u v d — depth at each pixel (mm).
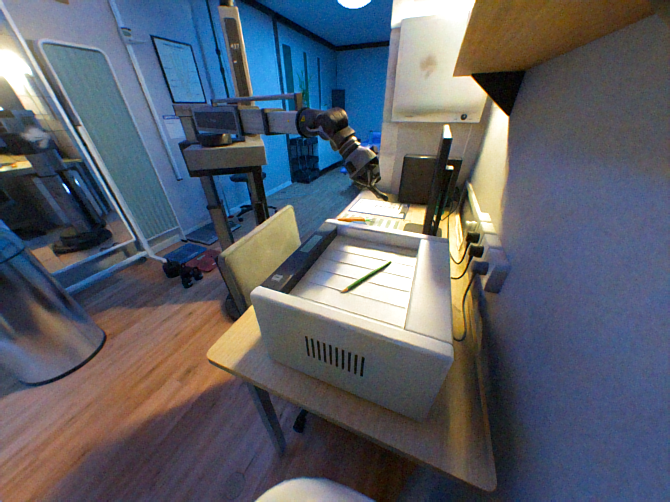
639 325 224
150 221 2097
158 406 1099
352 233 646
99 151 1681
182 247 2321
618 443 220
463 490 536
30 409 1091
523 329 429
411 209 1289
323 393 462
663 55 258
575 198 359
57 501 831
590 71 388
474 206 978
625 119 293
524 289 456
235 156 1045
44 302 1099
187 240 2498
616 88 320
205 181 1257
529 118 615
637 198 254
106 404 1108
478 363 512
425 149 1354
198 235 2499
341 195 3731
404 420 420
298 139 3946
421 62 1115
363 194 1520
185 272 1886
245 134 841
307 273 515
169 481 875
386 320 399
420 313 367
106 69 1629
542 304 387
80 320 1264
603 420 239
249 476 886
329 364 425
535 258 440
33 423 1041
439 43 1057
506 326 499
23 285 1025
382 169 1502
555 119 474
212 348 551
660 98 251
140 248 2174
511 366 443
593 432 247
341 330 356
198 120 1001
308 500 255
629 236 254
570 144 403
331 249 601
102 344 1376
